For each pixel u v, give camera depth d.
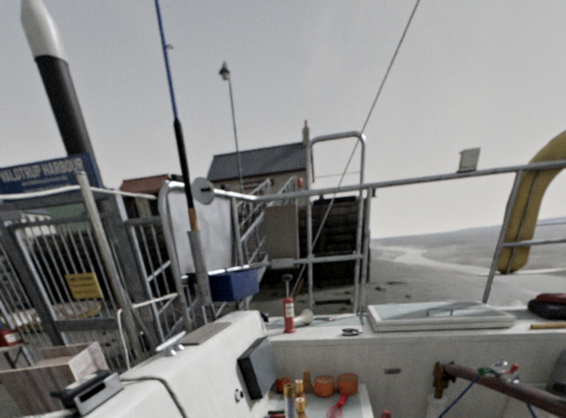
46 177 2.447
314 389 1.296
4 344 2.994
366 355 1.297
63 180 2.438
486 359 1.223
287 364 1.379
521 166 1.224
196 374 0.799
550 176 1.251
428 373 1.293
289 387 0.865
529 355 1.188
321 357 1.335
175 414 0.698
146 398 0.612
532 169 1.226
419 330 1.289
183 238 1.081
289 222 1.479
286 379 1.312
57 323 3.138
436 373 1.231
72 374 2.240
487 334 1.174
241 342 1.093
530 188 1.280
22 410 2.308
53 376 2.223
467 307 1.388
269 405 1.249
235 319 1.144
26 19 3.741
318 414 1.149
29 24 3.760
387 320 1.297
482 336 1.180
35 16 3.735
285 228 1.495
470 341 1.198
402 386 1.343
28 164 2.419
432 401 1.281
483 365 1.238
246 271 1.226
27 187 2.509
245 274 1.223
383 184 1.325
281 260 1.548
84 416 0.520
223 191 1.207
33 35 3.807
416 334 1.242
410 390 1.347
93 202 0.739
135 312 0.901
